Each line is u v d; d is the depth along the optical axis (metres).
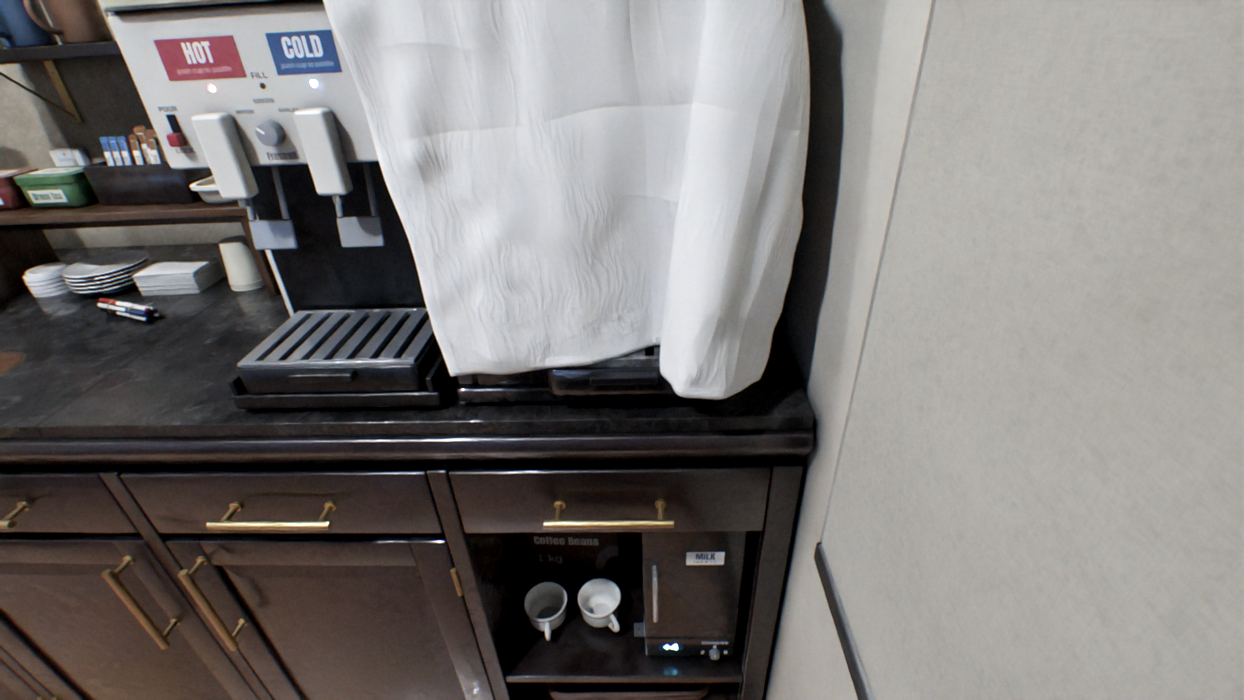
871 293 0.523
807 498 0.750
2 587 0.908
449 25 0.474
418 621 0.926
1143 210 0.213
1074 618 0.252
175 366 0.830
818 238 0.681
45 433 0.716
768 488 0.762
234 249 1.032
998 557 0.309
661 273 0.621
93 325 0.961
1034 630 0.279
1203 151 0.189
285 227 0.665
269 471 0.761
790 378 0.748
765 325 0.608
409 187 0.551
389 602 0.900
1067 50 0.250
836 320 0.622
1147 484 0.214
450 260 0.590
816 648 0.718
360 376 0.683
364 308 0.816
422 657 0.981
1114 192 0.227
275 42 0.548
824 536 0.623
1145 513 0.215
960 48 0.335
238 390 0.700
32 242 1.118
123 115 1.184
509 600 1.074
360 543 0.825
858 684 0.509
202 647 0.980
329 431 0.704
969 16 0.325
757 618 0.900
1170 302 0.203
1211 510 0.188
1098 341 0.237
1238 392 0.179
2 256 1.063
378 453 0.705
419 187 0.553
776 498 0.759
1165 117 0.202
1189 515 0.196
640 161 0.543
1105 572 0.234
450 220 0.571
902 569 0.429
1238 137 0.177
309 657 0.991
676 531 0.798
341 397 0.699
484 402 0.725
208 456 0.715
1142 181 0.213
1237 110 0.177
